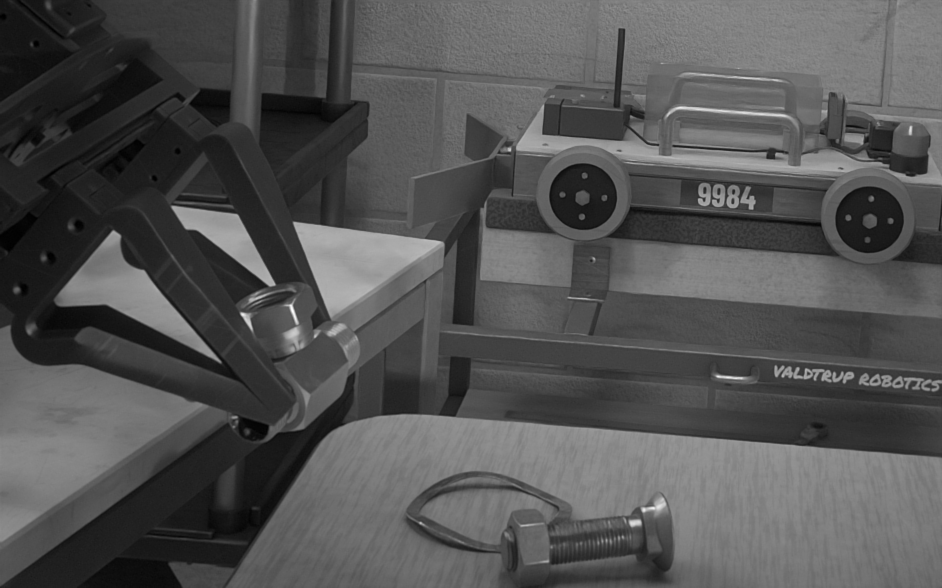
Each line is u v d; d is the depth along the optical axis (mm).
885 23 2338
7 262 475
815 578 618
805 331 2392
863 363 1716
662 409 2317
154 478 700
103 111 585
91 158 507
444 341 1719
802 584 612
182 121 562
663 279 1886
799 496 689
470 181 1917
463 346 1719
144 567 2175
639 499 674
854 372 1710
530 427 740
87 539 652
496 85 2365
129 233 474
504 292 2398
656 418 2283
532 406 2292
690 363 1714
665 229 1876
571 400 2325
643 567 616
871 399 2403
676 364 1715
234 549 1852
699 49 2350
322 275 931
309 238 1000
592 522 604
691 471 706
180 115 564
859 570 627
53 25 505
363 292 906
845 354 2394
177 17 2366
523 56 2359
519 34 2355
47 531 622
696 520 659
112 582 2130
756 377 1683
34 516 617
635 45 2352
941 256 1870
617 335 2401
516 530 591
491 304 2401
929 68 2344
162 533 1852
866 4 2336
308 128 2203
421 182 1837
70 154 491
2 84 508
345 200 2390
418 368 1001
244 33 1805
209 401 498
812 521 666
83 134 507
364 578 592
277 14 2362
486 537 631
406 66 2365
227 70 2373
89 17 519
